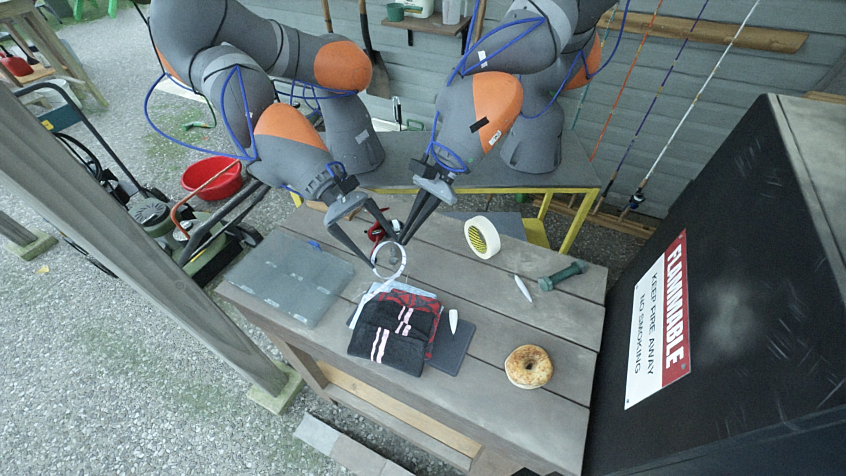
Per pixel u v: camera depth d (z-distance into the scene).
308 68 0.957
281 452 1.358
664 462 0.408
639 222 2.128
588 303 0.815
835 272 0.270
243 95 0.665
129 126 2.985
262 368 1.277
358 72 1.020
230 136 0.692
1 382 1.553
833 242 0.290
